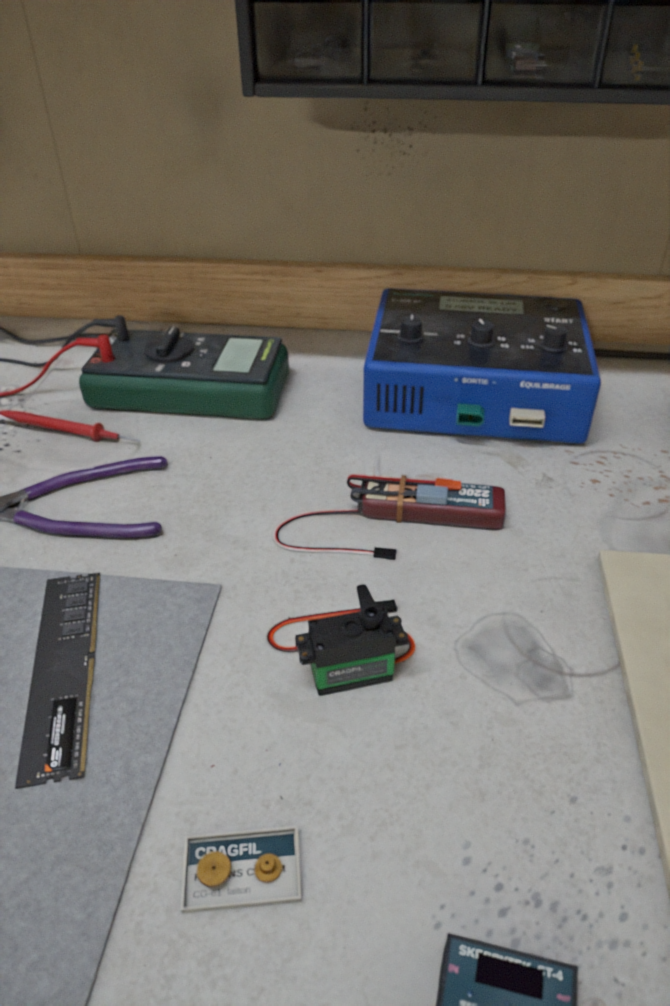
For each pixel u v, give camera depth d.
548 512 0.480
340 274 0.647
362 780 0.337
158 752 0.345
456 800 0.328
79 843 0.312
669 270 0.637
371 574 0.438
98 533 0.460
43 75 0.594
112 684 0.375
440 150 0.597
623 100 0.425
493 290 0.640
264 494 0.497
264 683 0.379
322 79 0.450
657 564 0.430
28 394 0.600
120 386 0.560
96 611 0.411
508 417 0.526
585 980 0.272
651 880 0.300
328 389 0.601
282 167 0.620
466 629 0.405
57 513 0.484
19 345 0.667
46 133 0.623
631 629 0.392
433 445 0.539
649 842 0.312
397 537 0.463
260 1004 0.268
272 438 0.548
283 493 0.498
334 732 0.356
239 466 0.522
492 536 0.463
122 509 0.487
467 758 0.345
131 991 0.271
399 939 0.284
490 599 0.422
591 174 0.595
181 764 0.343
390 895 0.297
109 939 0.285
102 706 0.365
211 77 0.581
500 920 0.289
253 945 0.283
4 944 0.281
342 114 0.588
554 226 0.625
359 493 0.478
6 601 0.420
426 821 0.321
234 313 0.683
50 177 0.647
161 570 0.443
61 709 0.360
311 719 0.362
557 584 0.430
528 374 0.505
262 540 0.462
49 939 0.282
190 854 0.310
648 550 0.452
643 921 0.288
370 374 0.520
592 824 0.319
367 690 0.375
